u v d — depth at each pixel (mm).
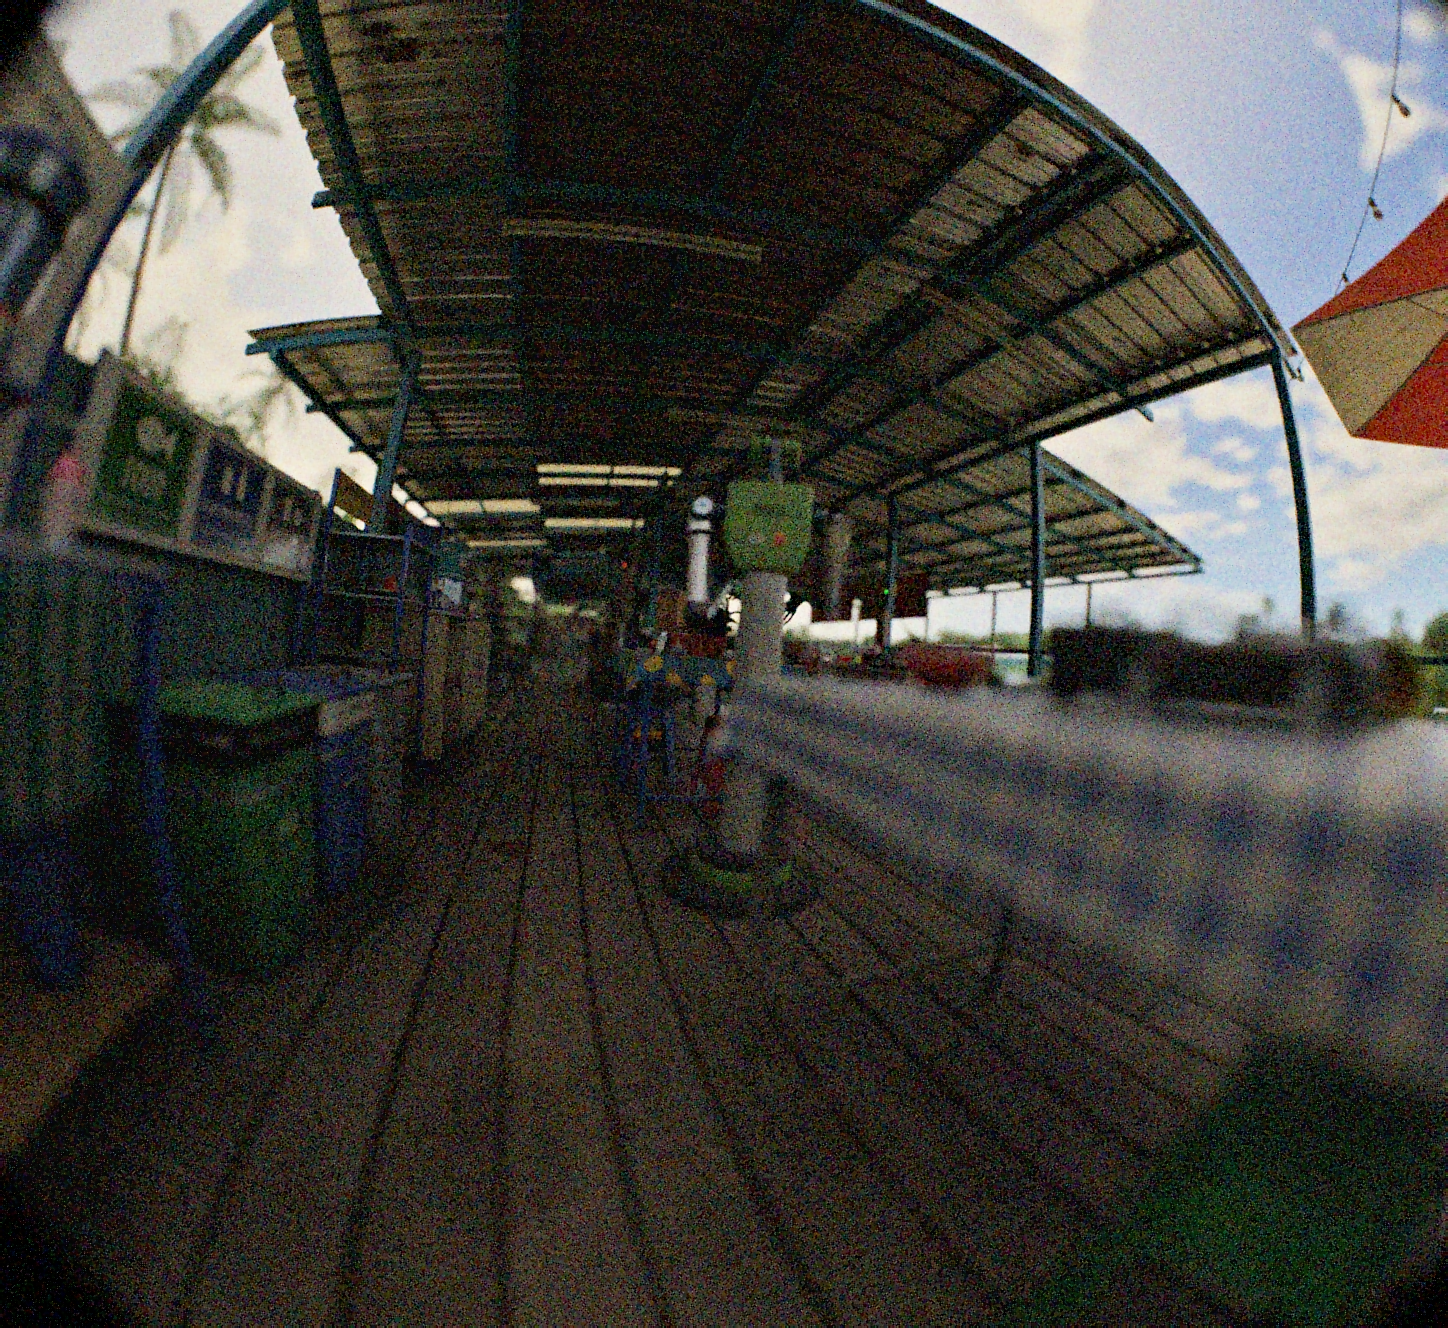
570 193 1727
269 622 1522
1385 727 309
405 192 1477
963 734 410
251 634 1396
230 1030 511
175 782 621
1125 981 1006
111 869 610
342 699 1149
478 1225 370
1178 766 234
